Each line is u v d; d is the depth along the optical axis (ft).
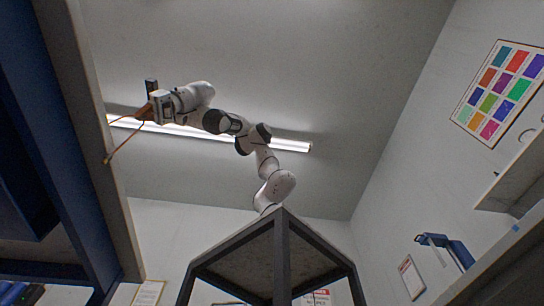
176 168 10.340
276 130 9.342
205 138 9.529
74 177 1.751
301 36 7.521
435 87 7.364
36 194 1.774
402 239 7.920
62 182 1.647
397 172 8.711
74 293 7.694
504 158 5.025
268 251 2.500
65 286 7.814
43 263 2.541
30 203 1.735
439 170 6.746
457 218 5.952
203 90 2.840
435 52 7.581
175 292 8.202
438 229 6.493
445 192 6.431
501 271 2.755
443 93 6.999
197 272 2.565
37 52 1.344
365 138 9.552
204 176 10.587
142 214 10.584
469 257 4.984
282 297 1.492
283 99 8.651
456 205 6.033
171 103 2.536
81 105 1.598
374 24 7.344
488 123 5.456
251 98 8.627
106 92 8.488
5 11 1.157
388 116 9.031
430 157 7.164
